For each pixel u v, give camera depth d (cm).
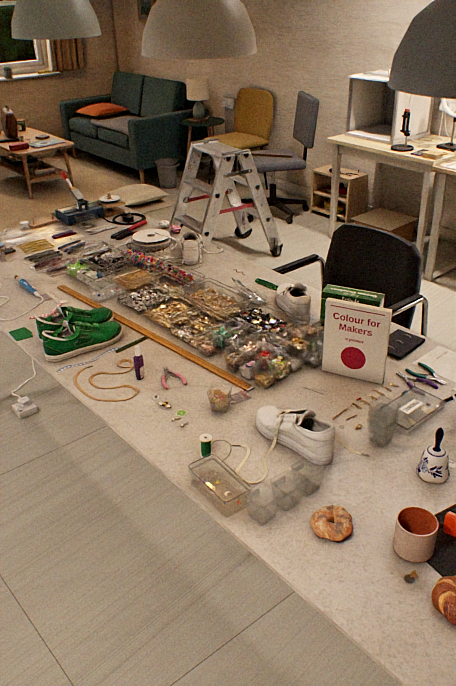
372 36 473.8
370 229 269.0
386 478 150.9
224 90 616.2
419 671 109.7
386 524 138.5
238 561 227.0
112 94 704.9
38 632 204.3
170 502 252.7
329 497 145.9
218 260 265.0
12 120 605.5
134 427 169.7
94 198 588.2
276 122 577.7
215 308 226.0
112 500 254.4
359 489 147.9
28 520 246.0
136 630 204.2
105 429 293.7
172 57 158.2
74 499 255.3
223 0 157.3
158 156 619.9
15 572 224.8
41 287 245.9
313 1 503.5
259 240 492.1
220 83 617.3
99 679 190.3
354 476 151.7
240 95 590.3
